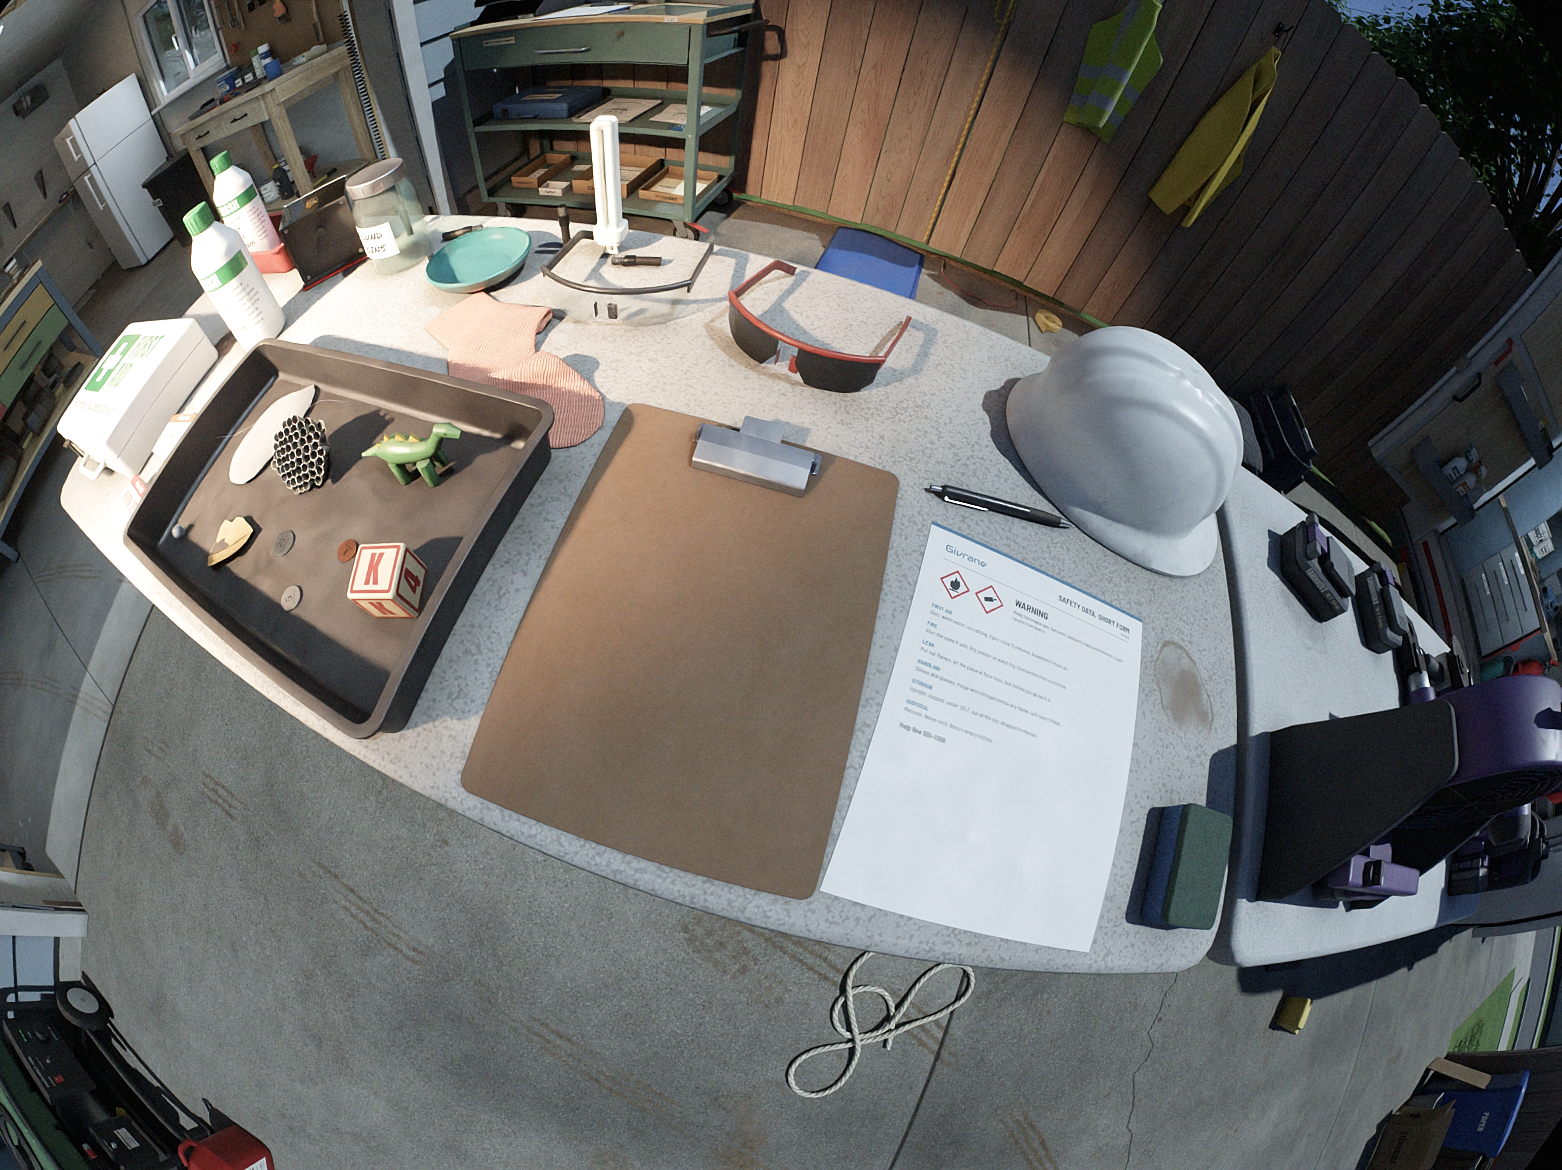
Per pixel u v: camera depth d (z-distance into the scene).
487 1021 0.746
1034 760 0.337
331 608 0.316
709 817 0.300
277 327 0.417
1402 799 0.186
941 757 0.332
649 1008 0.810
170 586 0.253
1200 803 0.333
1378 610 0.422
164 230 1.651
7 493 0.694
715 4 1.063
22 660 0.682
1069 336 1.767
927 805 0.318
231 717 0.879
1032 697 0.355
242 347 0.416
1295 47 0.439
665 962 0.853
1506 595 0.723
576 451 0.394
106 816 0.654
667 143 1.670
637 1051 0.768
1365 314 1.038
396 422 0.384
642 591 0.352
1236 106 0.732
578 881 0.896
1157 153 1.091
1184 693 0.370
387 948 0.767
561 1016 0.778
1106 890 0.302
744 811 0.304
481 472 0.373
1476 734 0.136
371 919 0.785
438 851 0.873
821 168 1.649
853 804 0.314
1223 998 0.842
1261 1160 0.528
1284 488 1.574
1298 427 1.525
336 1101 0.566
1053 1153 0.679
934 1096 0.764
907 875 0.299
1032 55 0.989
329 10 0.855
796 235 1.784
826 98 1.375
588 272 0.487
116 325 1.407
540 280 0.477
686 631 0.344
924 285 1.742
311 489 0.350
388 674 0.305
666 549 0.366
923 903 0.293
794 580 0.367
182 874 0.686
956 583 0.384
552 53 0.997
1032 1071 0.787
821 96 1.371
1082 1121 0.717
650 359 0.440
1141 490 0.370
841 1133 0.720
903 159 1.521
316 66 1.006
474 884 0.860
